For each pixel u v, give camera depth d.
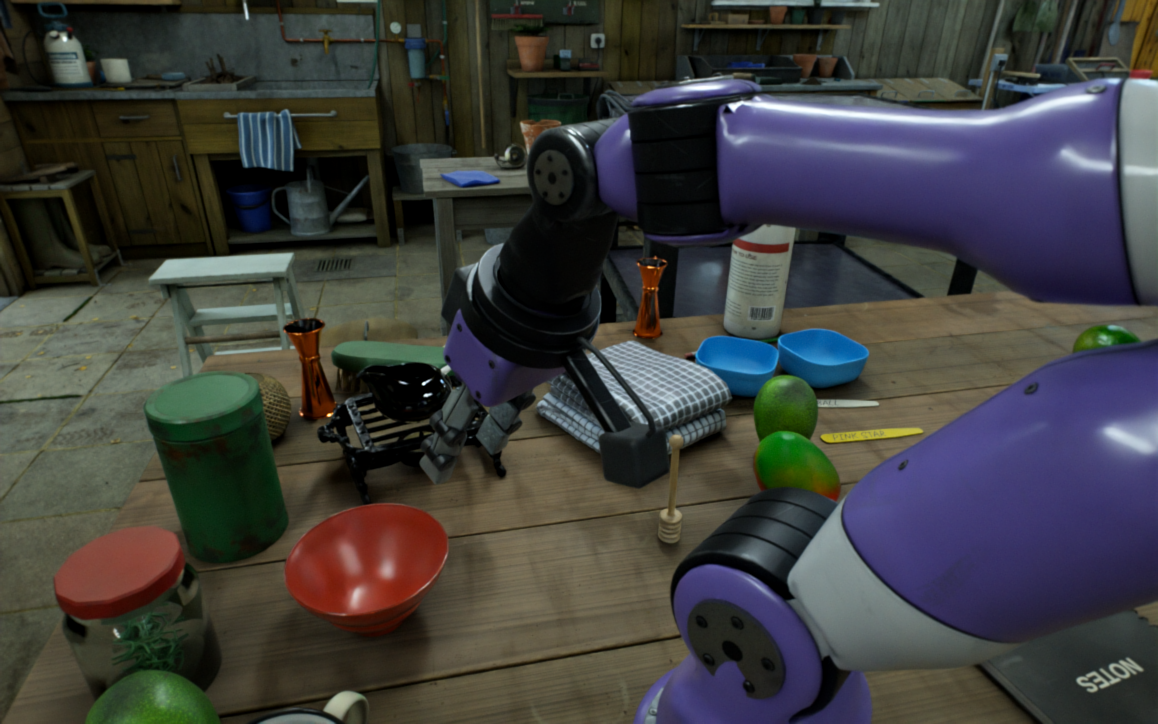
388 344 0.885
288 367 0.935
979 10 4.688
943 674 0.508
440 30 4.051
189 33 3.782
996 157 0.173
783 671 0.257
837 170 0.202
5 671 1.434
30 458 2.110
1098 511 0.172
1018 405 0.195
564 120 4.029
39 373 2.602
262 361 0.950
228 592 0.573
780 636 0.256
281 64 3.939
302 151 3.695
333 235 3.925
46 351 2.768
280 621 0.546
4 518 1.862
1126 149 0.154
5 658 1.462
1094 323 1.091
